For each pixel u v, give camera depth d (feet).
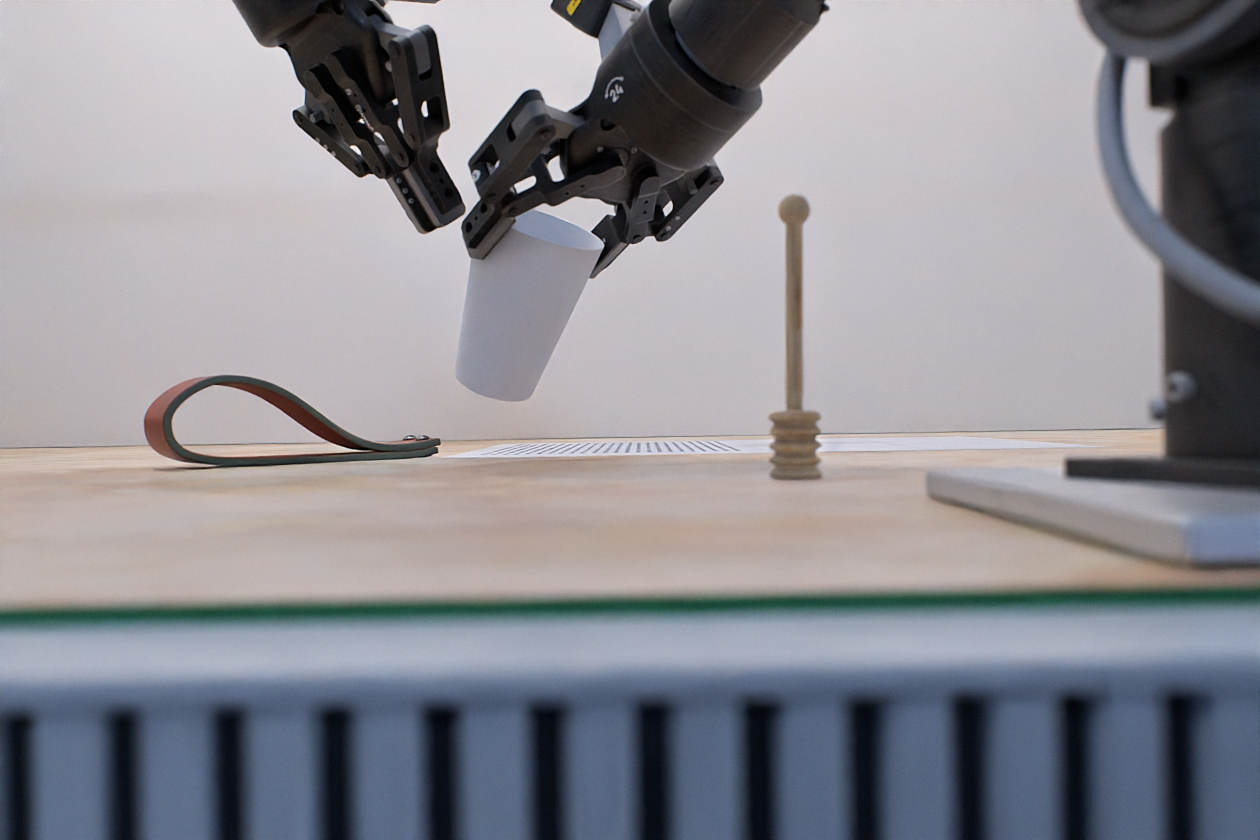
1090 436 2.863
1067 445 2.215
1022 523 0.759
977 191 3.630
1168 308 0.778
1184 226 0.752
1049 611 0.481
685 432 3.625
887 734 0.395
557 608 0.490
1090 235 3.632
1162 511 0.558
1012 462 1.594
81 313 3.615
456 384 3.621
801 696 0.390
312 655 0.417
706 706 0.392
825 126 3.628
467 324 1.977
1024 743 0.392
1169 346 0.777
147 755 0.391
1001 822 0.393
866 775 0.402
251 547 0.694
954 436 3.057
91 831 0.392
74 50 3.615
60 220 3.615
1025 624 0.453
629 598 0.493
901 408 3.629
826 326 3.628
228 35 3.618
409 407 3.621
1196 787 0.400
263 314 3.618
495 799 0.391
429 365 3.621
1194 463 0.713
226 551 0.675
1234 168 0.710
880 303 3.629
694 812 0.392
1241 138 0.706
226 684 0.387
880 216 3.629
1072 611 0.480
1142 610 0.480
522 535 0.737
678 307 3.625
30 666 0.407
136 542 0.734
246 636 0.456
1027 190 3.631
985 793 0.402
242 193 3.618
